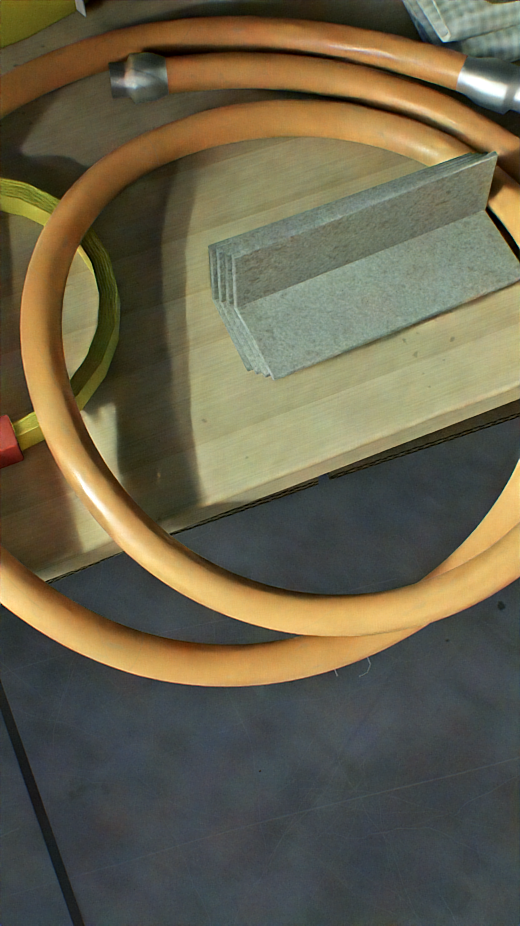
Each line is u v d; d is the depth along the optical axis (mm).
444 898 658
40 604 506
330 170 606
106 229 593
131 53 622
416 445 758
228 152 611
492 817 675
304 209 597
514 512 541
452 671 709
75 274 582
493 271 567
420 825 673
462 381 557
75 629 509
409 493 755
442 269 568
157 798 680
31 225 594
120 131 617
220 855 668
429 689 704
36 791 682
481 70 597
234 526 747
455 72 602
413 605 522
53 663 712
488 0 586
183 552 516
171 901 658
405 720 697
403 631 541
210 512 542
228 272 542
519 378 558
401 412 551
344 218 537
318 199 599
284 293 563
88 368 546
